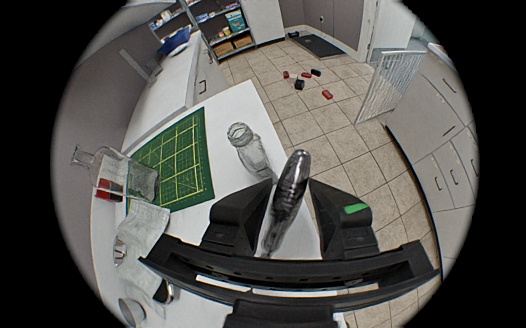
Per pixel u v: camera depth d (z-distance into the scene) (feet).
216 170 0.749
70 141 0.543
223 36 5.512
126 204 0.856
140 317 0.400
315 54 5.258
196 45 1.962
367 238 0.176
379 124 3.577
